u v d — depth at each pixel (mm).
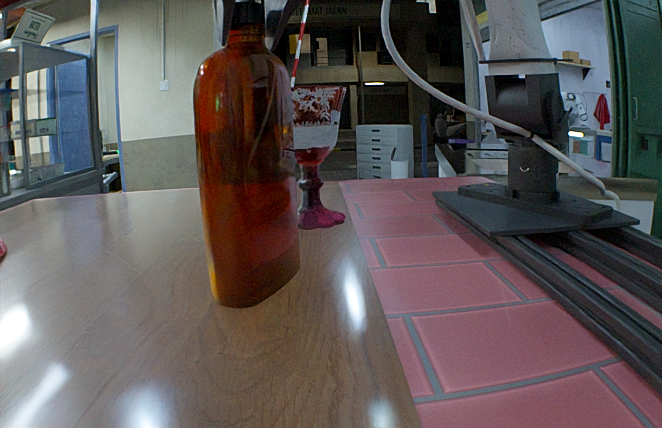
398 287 312
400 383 191
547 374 181
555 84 387
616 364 173
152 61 3310
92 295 304
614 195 444
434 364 207
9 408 152
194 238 464
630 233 332
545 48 376
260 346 234
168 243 448
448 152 1523
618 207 450
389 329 247
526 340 217
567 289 243
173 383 195
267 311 279
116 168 5613
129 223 550
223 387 193
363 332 246
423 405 174
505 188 447
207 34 3274
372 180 827
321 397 185
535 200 413
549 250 365
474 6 4758
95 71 1748
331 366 211
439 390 184
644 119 1832
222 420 168
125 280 338
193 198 716
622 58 1827
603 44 5258
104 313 273
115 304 289
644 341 157
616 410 139
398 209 569
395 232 459
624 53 1829
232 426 164
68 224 560
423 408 172
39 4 3103
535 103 371
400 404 175
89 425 153
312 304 288
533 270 299
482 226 369
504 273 321
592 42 5257
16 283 322
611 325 190
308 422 167
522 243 339
